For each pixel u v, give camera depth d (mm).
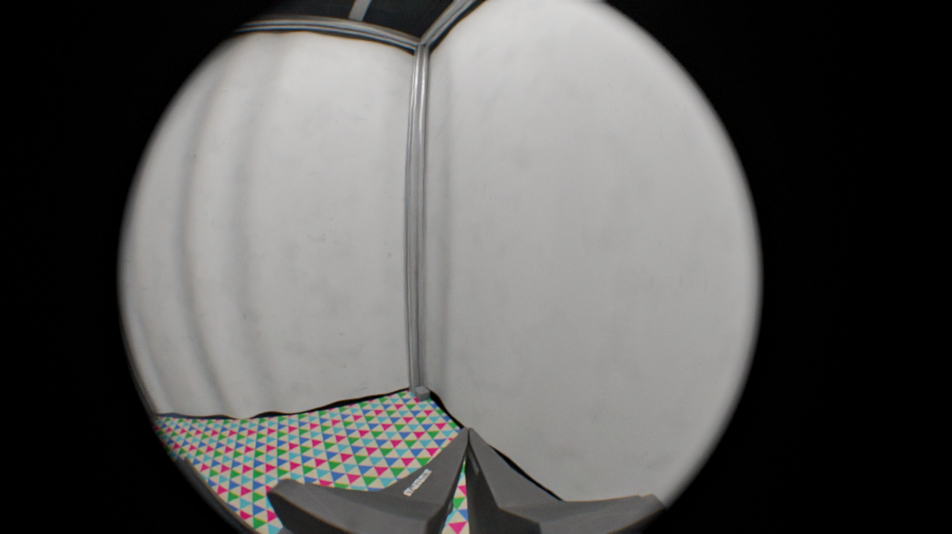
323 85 298
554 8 101
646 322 131
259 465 187
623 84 98
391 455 295
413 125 387
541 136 209
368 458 280
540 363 245
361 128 368
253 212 281
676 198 95
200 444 148
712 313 72
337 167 364
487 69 244
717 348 64
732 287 56
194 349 228
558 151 195
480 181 303
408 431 361
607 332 167
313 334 387
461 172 334
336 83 312
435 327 468
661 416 98
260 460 199
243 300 296
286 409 345
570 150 181
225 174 237
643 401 121
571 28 105
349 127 354
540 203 230
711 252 72
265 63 198
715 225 66
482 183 300
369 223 416
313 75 275
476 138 296
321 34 236
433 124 407
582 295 194
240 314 296
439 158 401
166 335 179
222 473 127
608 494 115
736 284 52
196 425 182
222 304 269
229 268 276
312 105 300
